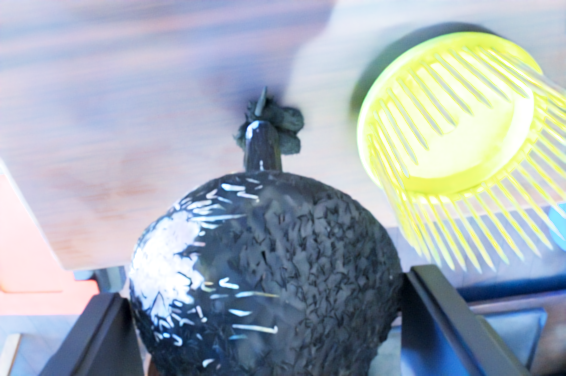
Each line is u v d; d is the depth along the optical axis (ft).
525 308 4.991
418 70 0.605
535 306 4.980
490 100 0.637
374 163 0.635
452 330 0.267
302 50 0.607
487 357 0.238
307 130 0.676
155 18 0.574
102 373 0.277
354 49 0.610
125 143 0.672
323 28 0.592
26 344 5.504
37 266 2.616
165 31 0.584
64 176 0.699
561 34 0.613
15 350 5.229
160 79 0.620
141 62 0.605
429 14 0.589
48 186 0.707
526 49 0.623
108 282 2.946
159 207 0.741
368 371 5.345
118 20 0.573
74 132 0.658
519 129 0.653
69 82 0.615
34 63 0.598
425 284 0.309
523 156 0.650
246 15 0.578
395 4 0.580
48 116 0.642
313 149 0.695
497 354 0.239
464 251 5.003
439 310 0.286
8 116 0.638
